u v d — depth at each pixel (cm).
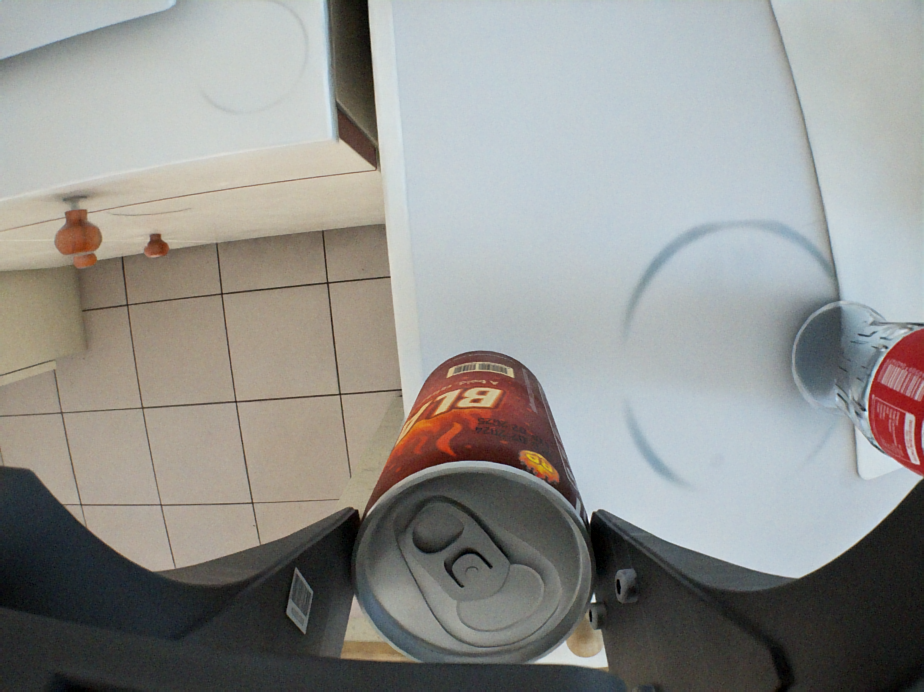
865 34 24.9
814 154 25.9
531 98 26.2
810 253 26.8
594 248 27.0
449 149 26.6
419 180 26.8
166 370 115.7
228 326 114.2
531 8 25.6
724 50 25.6
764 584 7.3
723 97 25.9
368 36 39.2
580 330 27.5
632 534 11.5
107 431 117.8
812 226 26.6
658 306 27.3
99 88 26.2
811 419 27.9
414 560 13.5
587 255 27.1
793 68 25.3
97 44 25.9
